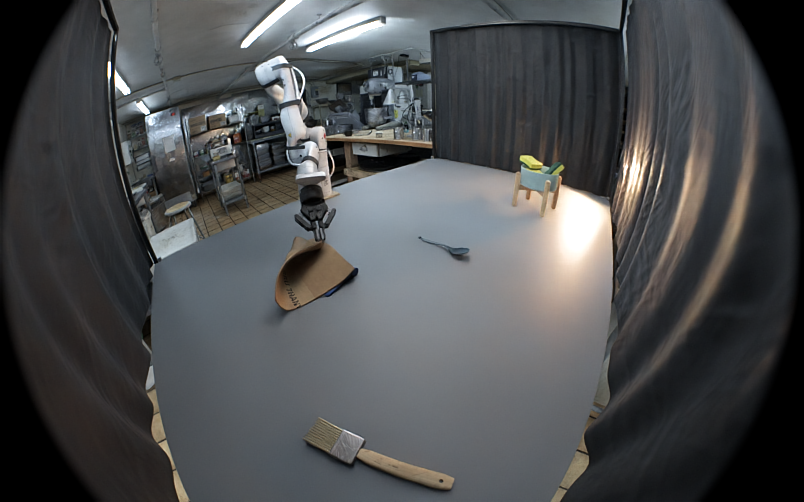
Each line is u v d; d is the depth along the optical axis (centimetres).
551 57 100.5
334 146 331.1
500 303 51.9
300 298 55.3
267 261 70.0
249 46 178.1
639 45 41.5
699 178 15.0
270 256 72.4
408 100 307.2
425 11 157.2
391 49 297.8
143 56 83.8
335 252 67.0
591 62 85.0
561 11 107.5
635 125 61.7
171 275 62.3
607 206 100.4
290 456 24.4
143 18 43.3
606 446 16.8
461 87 148.6
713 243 11.6
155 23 51.0
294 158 76.0
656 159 35.6
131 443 10.4
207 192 432.5
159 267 66.3
